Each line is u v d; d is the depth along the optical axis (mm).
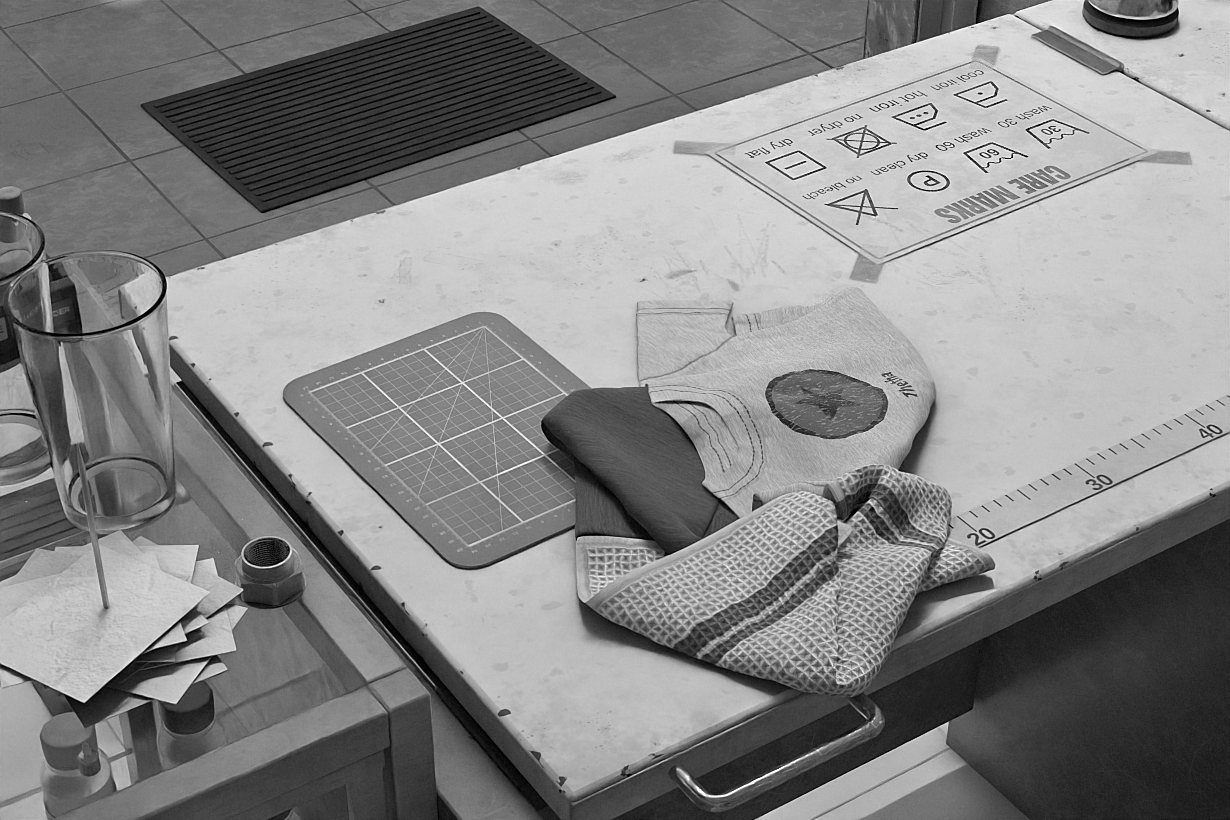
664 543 1277
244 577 1174
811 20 3985
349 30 3941
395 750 1138
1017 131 1737
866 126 1743
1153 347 1482
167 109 3666
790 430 1361
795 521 1252
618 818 2072
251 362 1462
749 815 2199
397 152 3551
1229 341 1489
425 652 1246
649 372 1449
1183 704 2044
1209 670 1996
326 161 3524
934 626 1245
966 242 1596
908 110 1766
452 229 1609
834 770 2248
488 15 3985
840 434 1359
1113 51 1861
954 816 2337
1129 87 1805
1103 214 1631
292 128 3618
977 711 2351
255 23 3963
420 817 1177
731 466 1343
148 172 3502
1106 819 2211
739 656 1201
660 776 1161
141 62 3830
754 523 1266
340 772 1129
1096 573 1312
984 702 2333
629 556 1281
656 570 1241
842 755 2242
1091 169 1686
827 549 1233
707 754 1175
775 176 1675
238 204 3418
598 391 1376
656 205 1639
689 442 1365
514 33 3922
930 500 1302
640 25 3964
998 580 1277
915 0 3638
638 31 3943
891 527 1279
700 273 1559
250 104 3682
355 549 1299
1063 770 2248
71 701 1099
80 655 1102
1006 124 1747
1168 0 1876
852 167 1687
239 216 3387
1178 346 1483
